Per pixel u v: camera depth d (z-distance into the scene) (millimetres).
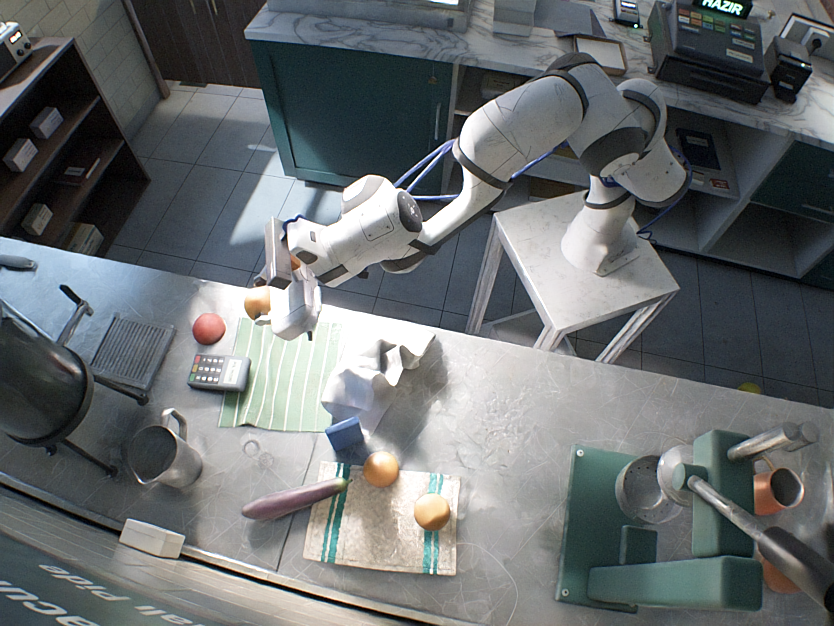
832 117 1607
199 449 1026
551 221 1379
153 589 465
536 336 1890
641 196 1022
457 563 929
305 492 951
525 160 735
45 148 1893
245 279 2290
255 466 1012
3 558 249
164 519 953
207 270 2312
